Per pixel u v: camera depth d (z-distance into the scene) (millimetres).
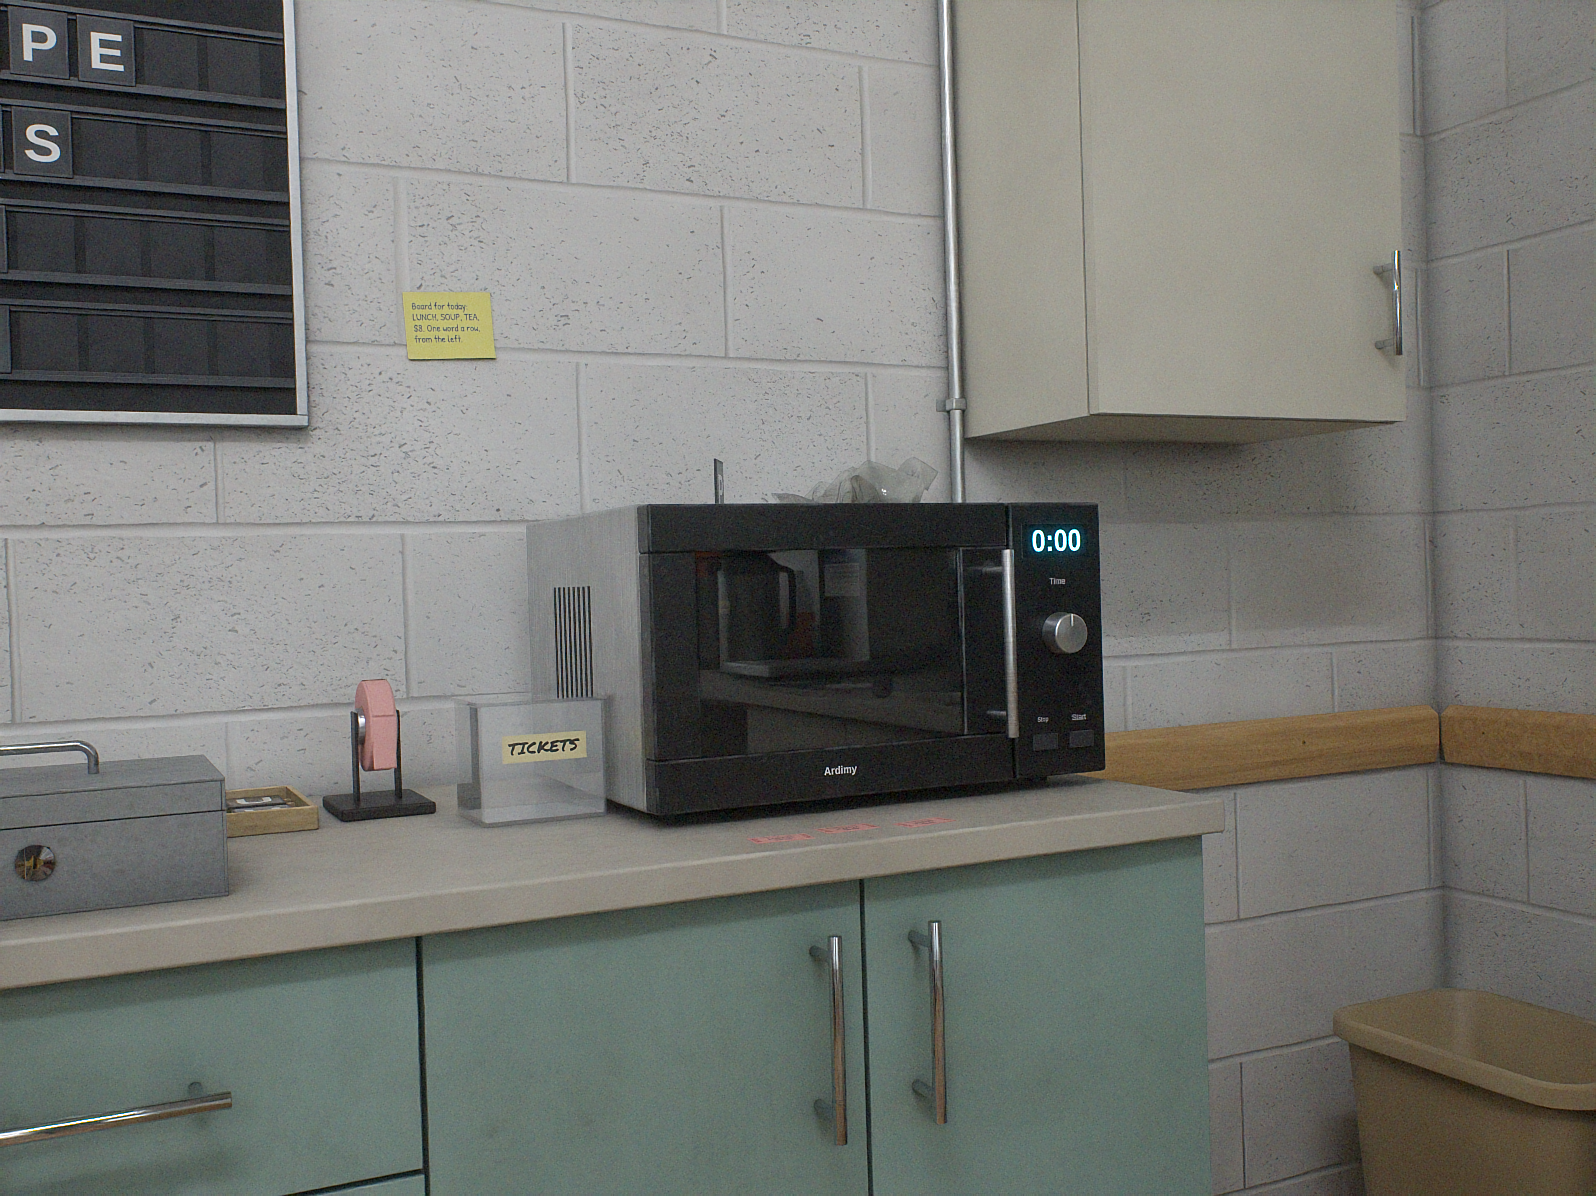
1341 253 1909
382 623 1678
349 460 1663
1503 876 2305
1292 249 1873
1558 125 2180
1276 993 2254
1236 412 1832
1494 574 2302
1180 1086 1411
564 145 1771
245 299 1604
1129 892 1385
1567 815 2203
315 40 1648
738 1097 1212
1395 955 2363
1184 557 2179
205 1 1587
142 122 1557
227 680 1607
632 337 1808
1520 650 2265
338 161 1658
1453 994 2117
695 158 1845
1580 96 2147
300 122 1641
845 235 1936
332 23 1656
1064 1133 1352
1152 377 1776
